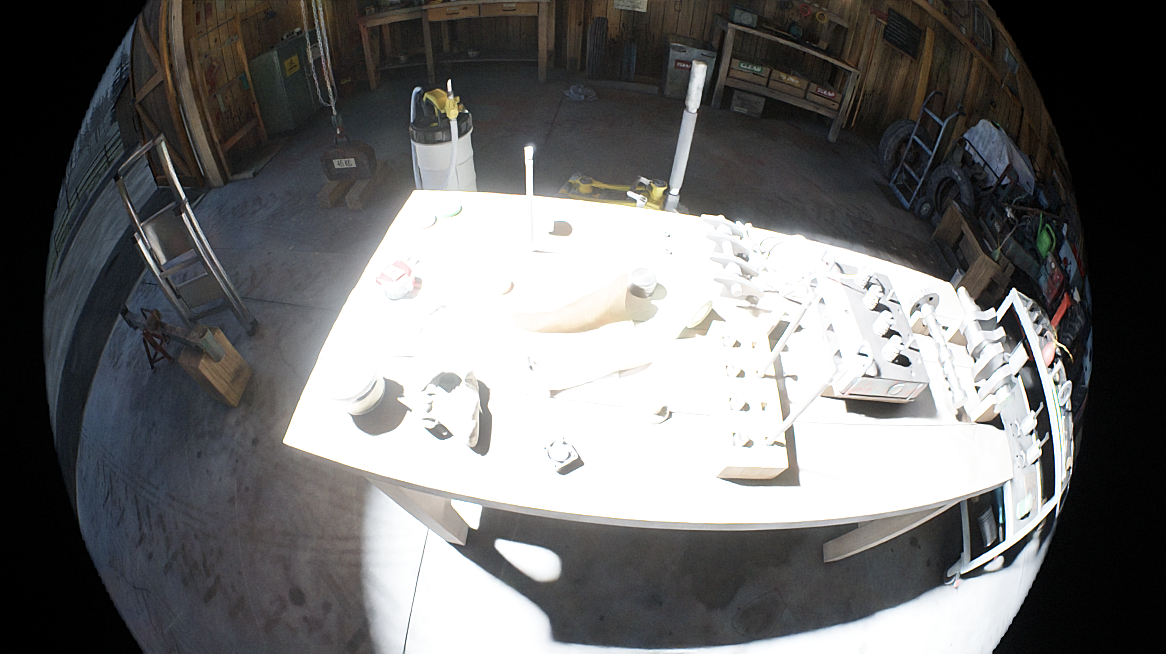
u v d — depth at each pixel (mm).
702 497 466
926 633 745
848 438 510
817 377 548
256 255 1895
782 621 947
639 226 781
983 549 752
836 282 586
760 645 906
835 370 333
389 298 644
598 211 805
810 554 1081
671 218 804
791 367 565
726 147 2756
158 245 1018
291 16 2643
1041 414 1271
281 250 1915
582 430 521
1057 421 423
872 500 445
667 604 1019
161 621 570
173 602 688
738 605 1001
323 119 3099
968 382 568
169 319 1576
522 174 2338
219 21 1675
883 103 3148
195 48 1441
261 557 971
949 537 996
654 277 655
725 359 541
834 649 842
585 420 530
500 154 2493
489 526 1160
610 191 2028
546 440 511
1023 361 867
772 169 2617
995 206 1739
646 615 1000
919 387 472
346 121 2997
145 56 1223
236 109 2454
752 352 549
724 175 2474
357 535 1093
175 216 954
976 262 1677
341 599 951
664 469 490
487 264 697
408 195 2200
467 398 520
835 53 2938
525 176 2324
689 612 999
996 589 667
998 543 729
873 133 3490
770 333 630
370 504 1164
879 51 2683
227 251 1929
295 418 501
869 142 3508
